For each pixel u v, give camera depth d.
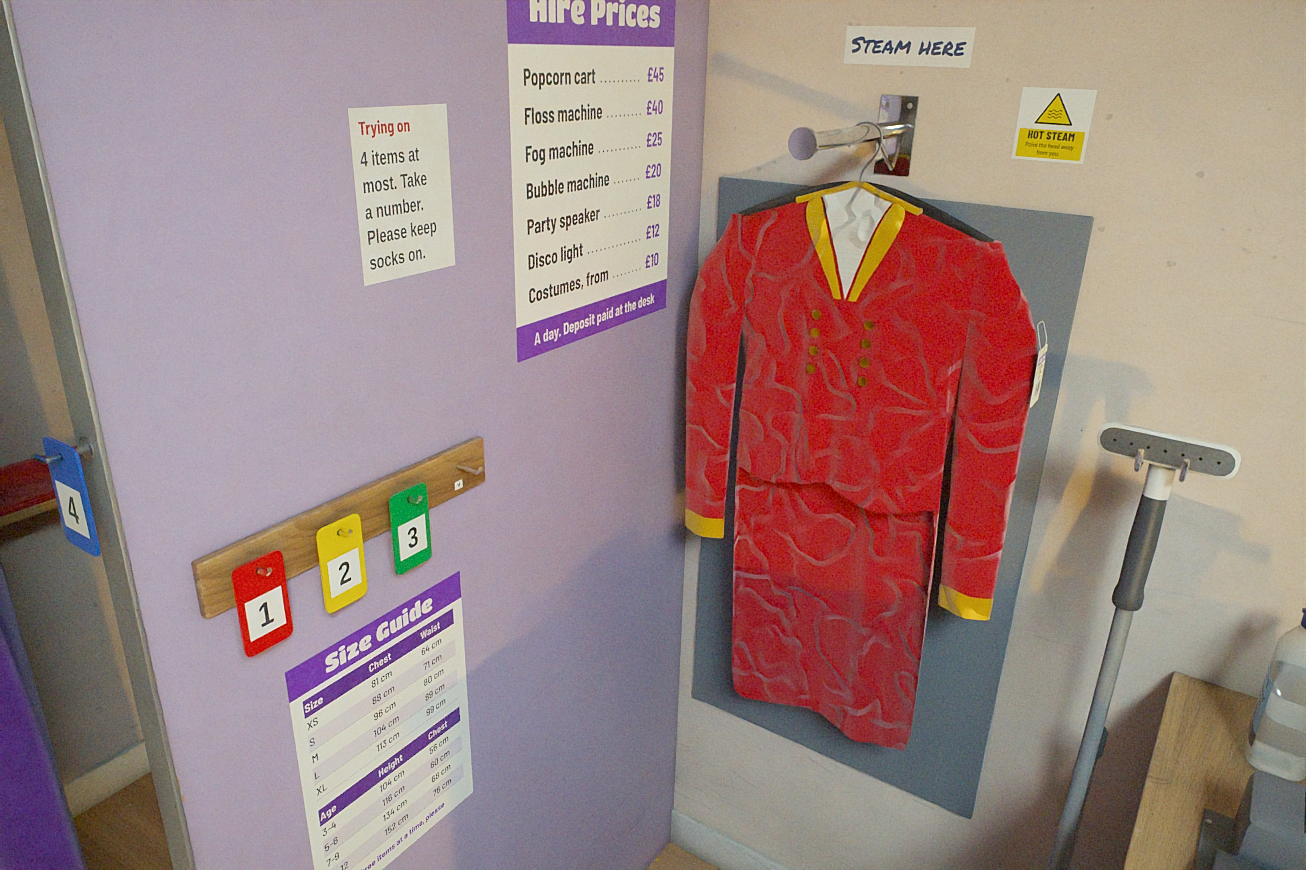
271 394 1.043
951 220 1.340
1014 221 1.406
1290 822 1.062
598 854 1.978
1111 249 1.355
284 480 1.085
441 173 1.174
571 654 1.700
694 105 1.615
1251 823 1.065
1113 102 1.297
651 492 1.805
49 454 0.901
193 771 1.074
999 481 1.405
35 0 0.767
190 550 1.004
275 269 1.010
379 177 1.096
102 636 2.272
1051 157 1.362
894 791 1.871
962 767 1.751
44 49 0.781
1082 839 1.670
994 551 1.445
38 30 0.774
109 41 0.821
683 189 1.648
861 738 1.752
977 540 1.448
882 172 1.502
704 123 1.657
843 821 1.970
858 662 1.694
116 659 2.317
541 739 1.683
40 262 0.846
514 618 1.527
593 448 1.603
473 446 1.324
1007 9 1.336
